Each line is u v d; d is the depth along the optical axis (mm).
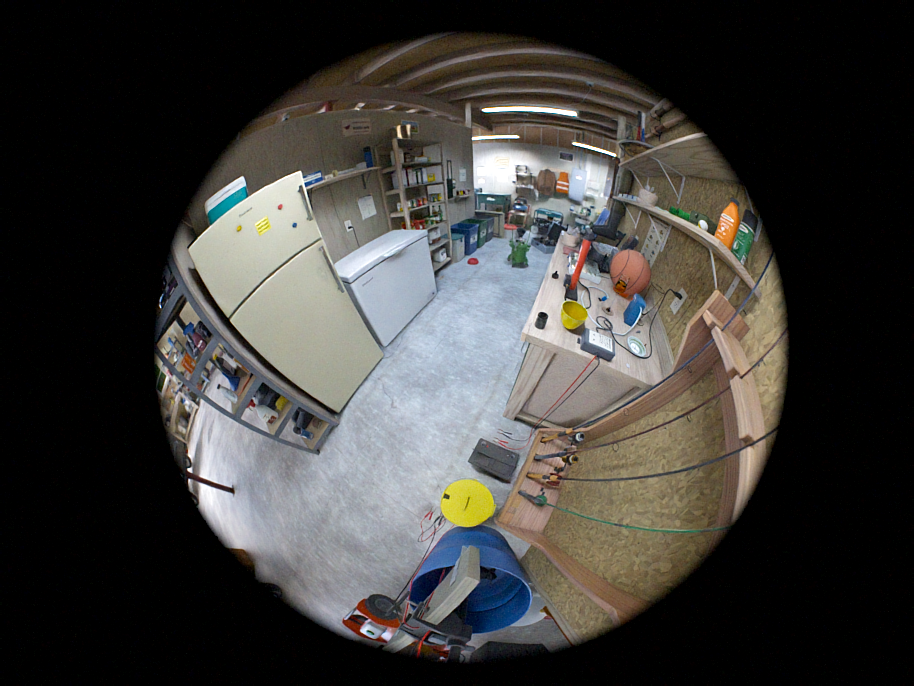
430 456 1114
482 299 2121
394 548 651
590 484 621
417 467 1062
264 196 248
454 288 2283
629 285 624
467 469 1058
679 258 396
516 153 2743
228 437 764
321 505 753
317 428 1085
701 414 206
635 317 557
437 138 1390
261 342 547
